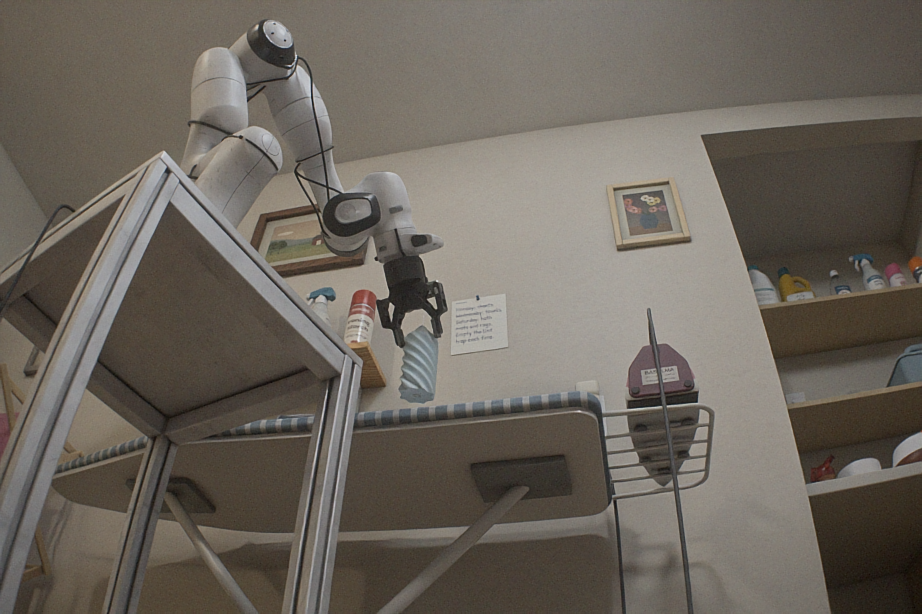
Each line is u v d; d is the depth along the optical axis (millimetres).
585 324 1792
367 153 2491
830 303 2212
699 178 2074
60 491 1464
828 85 2189
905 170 2403
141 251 748
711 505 1391
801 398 2279
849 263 2627
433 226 2171
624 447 1533
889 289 2165
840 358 2350
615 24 2108
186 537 1593
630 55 2182
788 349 2379
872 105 2161
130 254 732
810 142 2201
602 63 2209
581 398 1143
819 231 2648
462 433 1190
